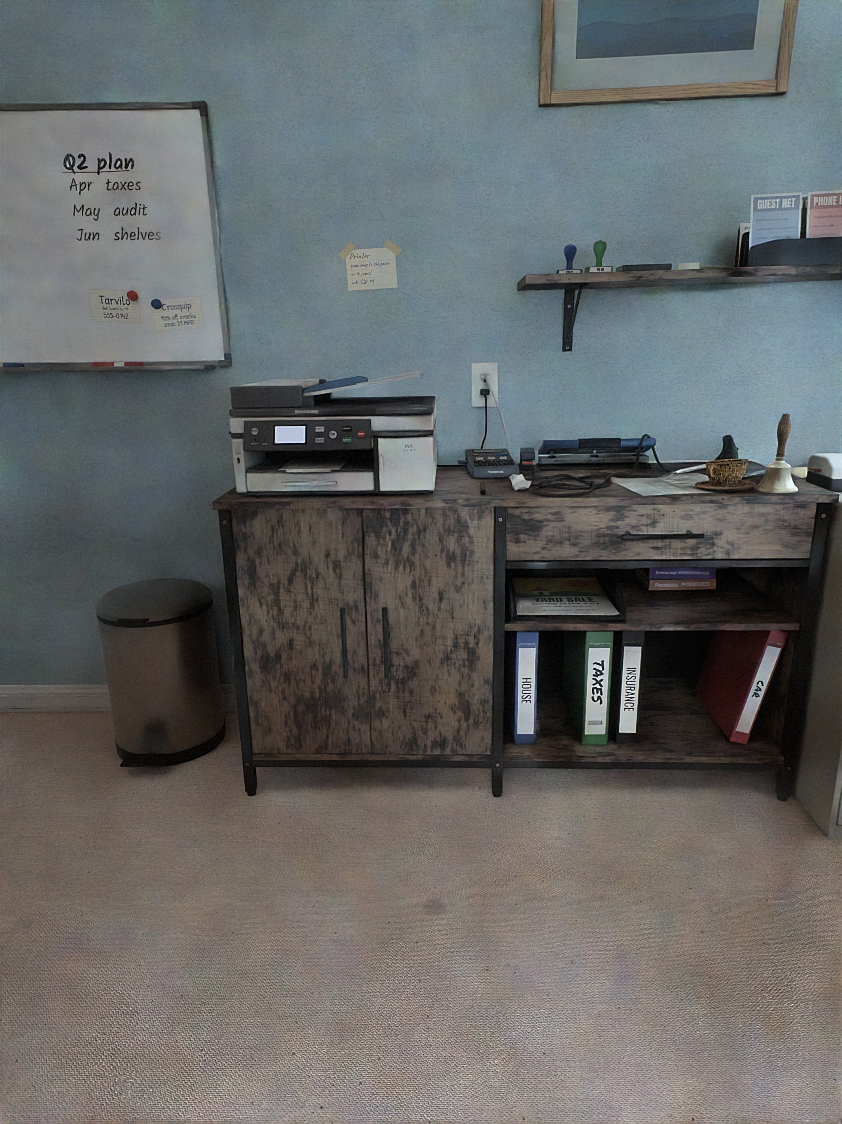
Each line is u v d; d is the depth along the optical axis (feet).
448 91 5.816
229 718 7.236
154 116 5.907
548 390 6.425
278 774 6.266
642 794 5.897
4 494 6.884
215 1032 3.943
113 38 5.811
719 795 5.874
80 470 6.791
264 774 6.271
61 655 7.333
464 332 6.315
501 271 6.167
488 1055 3.783
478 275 6.183
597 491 5.298
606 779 6.105
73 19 5.789
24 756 6.653
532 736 5.895
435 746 5.775
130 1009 4.095
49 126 5.960
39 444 6.737
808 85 5.723
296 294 6.281
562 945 4.446
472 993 4.134
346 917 4.690
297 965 4.342
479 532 5.269
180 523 6.898
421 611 5.458
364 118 5.891
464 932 4.553
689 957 4.354
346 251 6.165
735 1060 3.750
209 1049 3.852
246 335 6.393
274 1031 3.938
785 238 5.634
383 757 5.821
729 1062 3.740
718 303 6.176
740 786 5.988
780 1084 3.635
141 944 4.528
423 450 5.150
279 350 6.417
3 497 6.893
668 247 6.070
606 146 5.882
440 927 4.595
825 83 5.716
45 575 7.098
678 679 7.013
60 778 6.295
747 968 4.279
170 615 6.092
